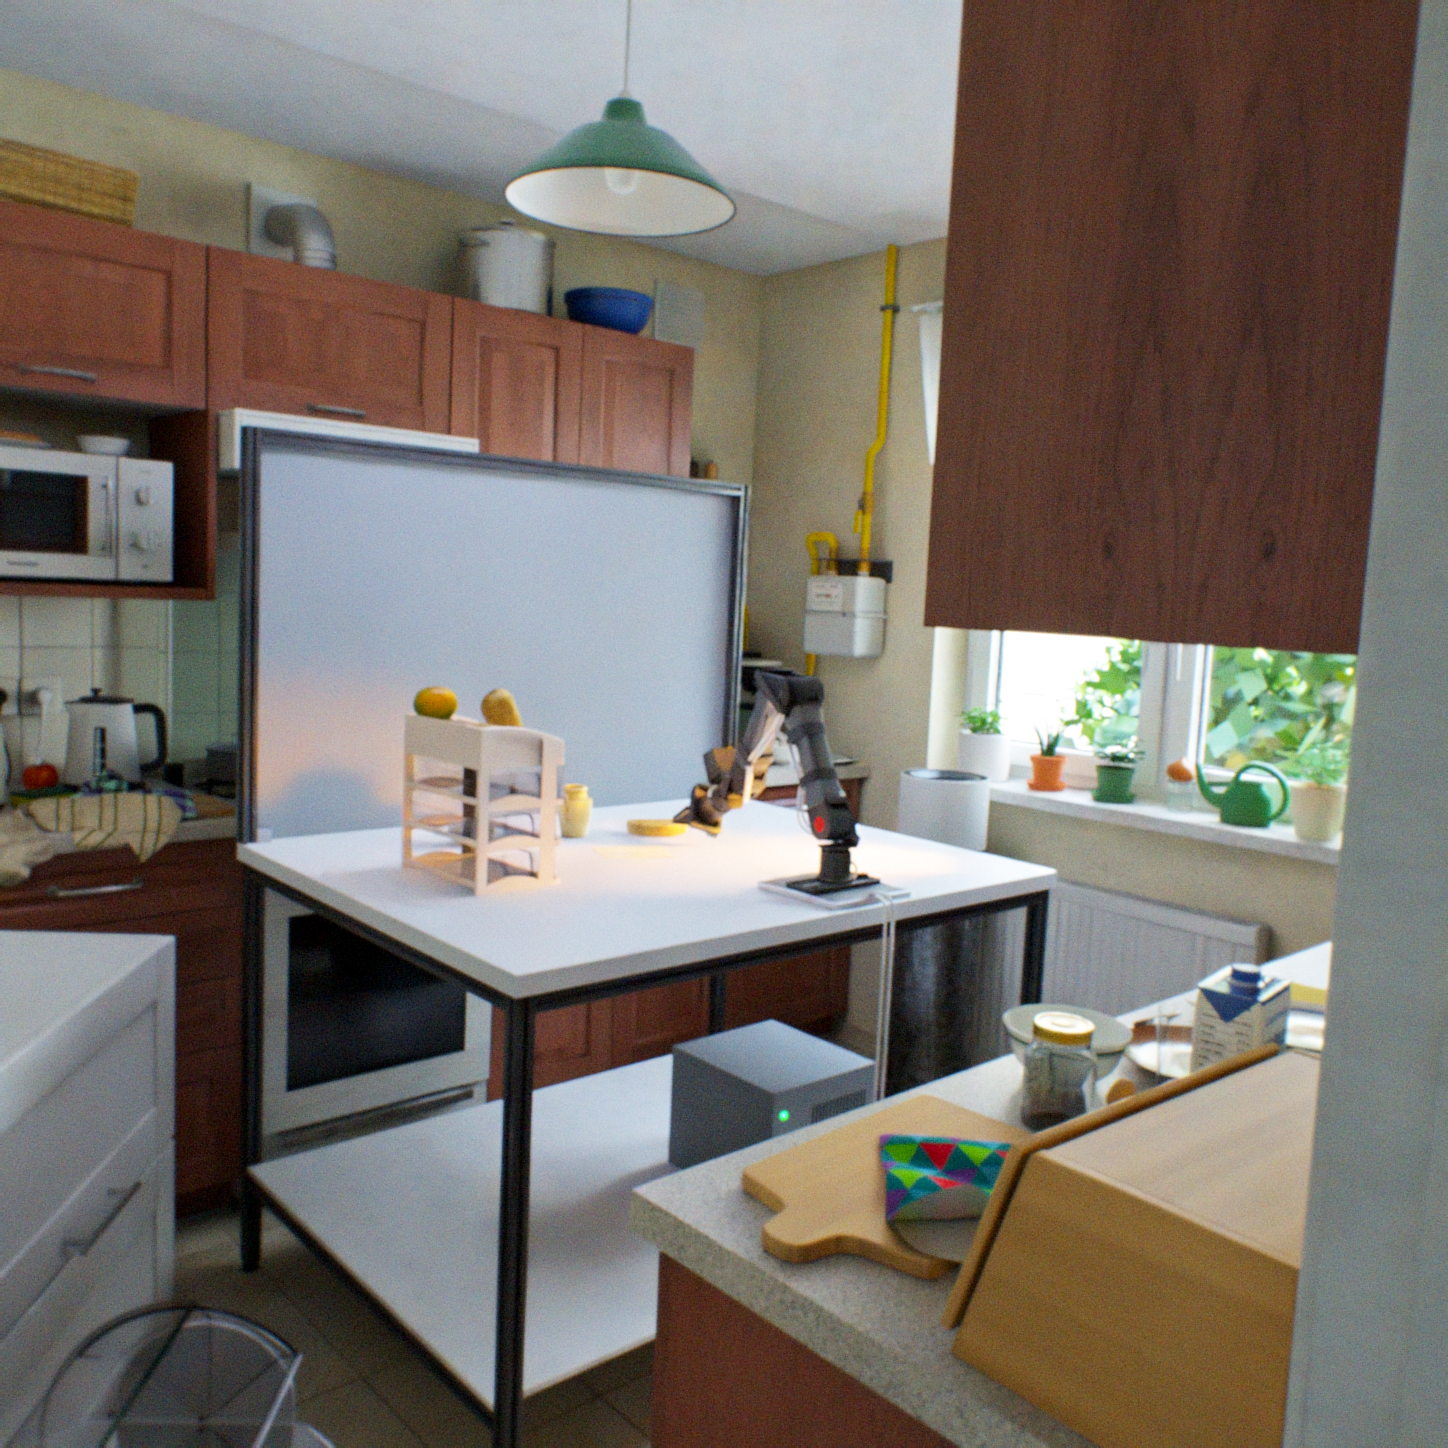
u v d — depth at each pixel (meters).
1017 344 0.797
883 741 3.982
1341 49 0.647
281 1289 2.560
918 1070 3.456
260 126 3.086
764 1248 1.028
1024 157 0.789
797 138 2.996
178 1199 2.785
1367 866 0.547
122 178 2.717
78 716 2.820
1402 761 0.535
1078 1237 0.815
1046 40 0.775
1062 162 0.769
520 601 2.921
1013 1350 0.857
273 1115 2.803
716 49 2.523
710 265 4.167
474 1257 2.283
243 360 2.880
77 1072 1.939
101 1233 1.929
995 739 3.659
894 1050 3.493
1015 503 0.802
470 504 2.810
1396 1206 0.542
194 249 2.777
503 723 2.339
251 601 2.490
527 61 2.624
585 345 3.479
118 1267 2.133
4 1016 1.877
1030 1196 0.843
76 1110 1.941
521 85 2.753
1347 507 0.652
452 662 2.822
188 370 2.795
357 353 3.050
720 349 4.233
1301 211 0.665
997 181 0.804
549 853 2.304
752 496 4.389
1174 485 0.722
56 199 2.636
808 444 4.183
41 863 2.470
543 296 3.422
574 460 3.494
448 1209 2.452
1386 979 0.543
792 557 4.254
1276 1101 0.950
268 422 2.774
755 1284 1.007
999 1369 0.866
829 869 2.327
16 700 2.916
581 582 3.027
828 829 2.324
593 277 3.869
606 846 2.674
